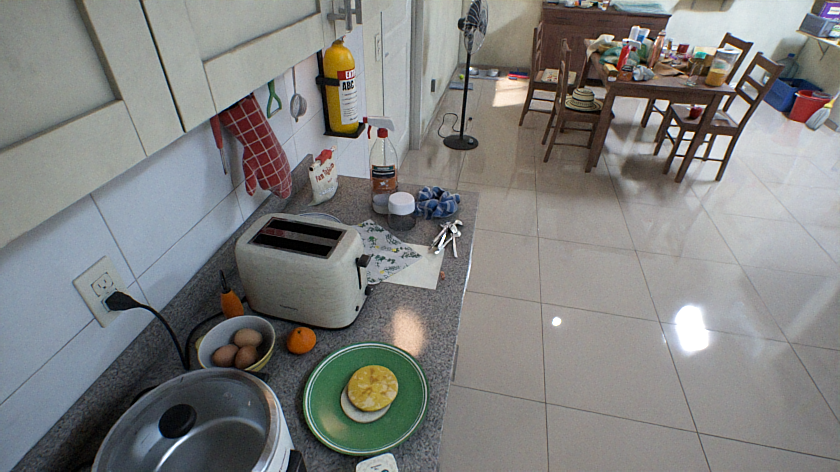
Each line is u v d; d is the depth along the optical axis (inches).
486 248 103.06
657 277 95.89
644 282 94.42
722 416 68.90
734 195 126.07
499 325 83.46
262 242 35.77
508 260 99.57
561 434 65.91
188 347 34.84
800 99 172.09
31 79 11.43
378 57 83.18
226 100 19.28
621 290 92.20
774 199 124.71
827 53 177.93
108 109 13.49
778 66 111.95
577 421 67.69
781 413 69.55
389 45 102.58
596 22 189.45
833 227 113.55
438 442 28.94
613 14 186.30
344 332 36.45
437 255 45.05
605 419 68.07
